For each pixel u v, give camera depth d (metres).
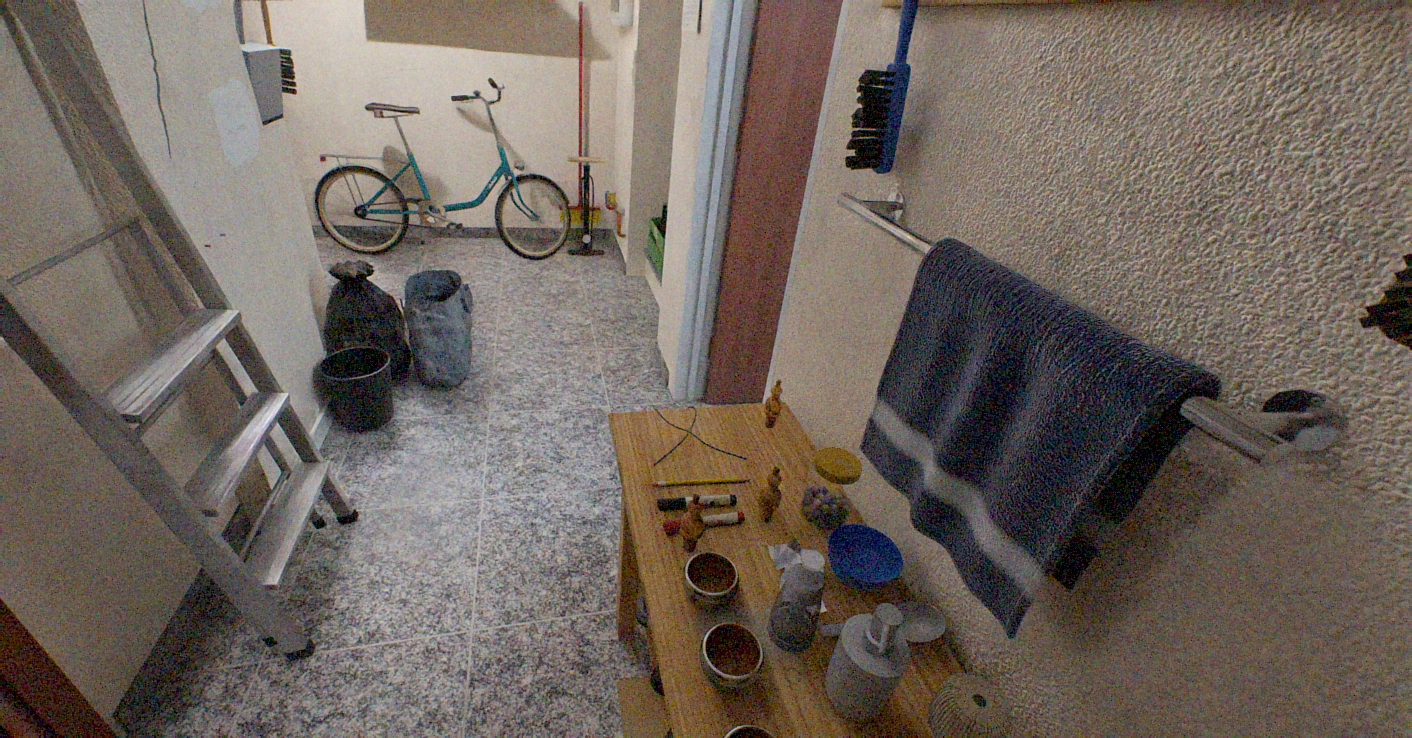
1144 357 0.423
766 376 2.312
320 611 1.398
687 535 0.824
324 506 1.687
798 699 0.672
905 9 0.730
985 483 0.577
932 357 0.631
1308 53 0.395
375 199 3.300
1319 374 0.395
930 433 0.655
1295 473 0.410
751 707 0.659
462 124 3.414
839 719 0.656
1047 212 0.597
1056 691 0.610
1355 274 0.377
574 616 1.456
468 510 1.730
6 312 0.793
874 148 0.814
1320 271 0.393
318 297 2.211
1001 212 0.657
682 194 2.069
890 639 0.602
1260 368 0.426
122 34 1.085
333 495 1.576
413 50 3.162
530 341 2.658
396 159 3.224
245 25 1.734
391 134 3.352
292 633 1.245
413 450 1.938
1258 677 0.437
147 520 1.214
